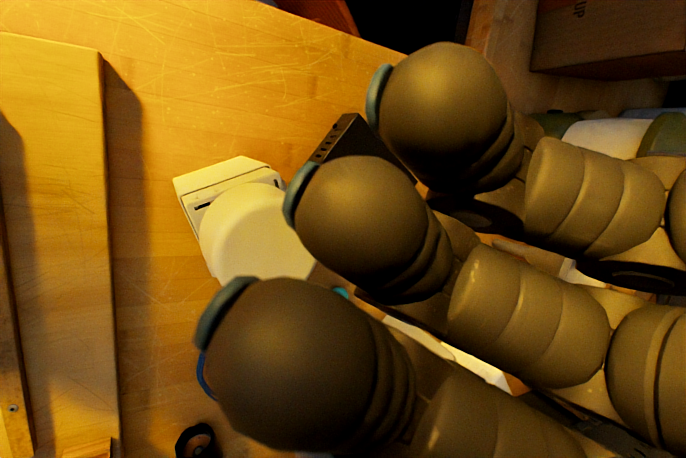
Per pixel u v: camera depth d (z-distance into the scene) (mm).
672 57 321
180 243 266
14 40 178
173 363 289
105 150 217
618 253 61
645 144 307
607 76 453
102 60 209
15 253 202
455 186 58
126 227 244
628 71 409
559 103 468
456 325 59
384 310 65
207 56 242
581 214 59
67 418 241
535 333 57
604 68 389
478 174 55
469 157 51
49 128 195
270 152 283
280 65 269
